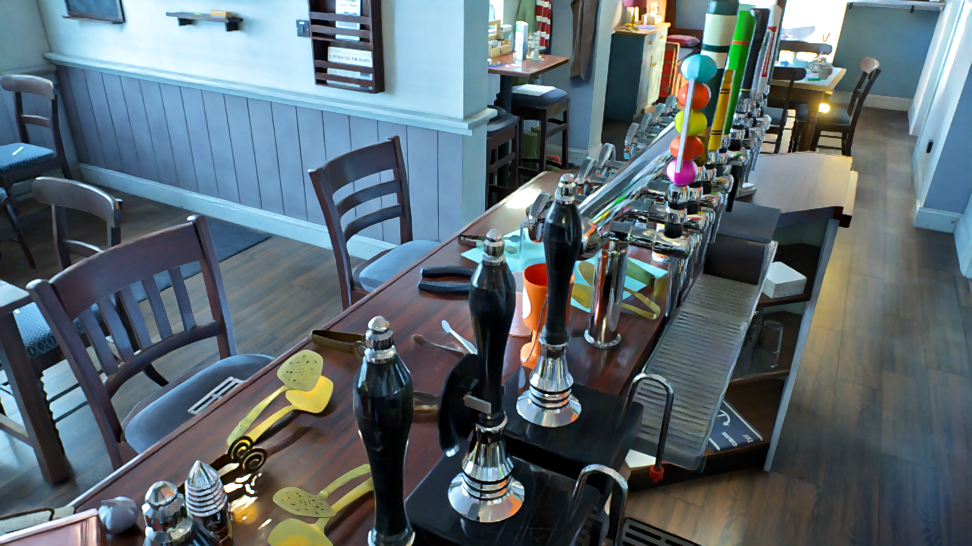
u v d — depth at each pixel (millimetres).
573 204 937
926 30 7309
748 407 2701
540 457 1038
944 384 3099
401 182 2451
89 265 1566
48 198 2691
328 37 3539
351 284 2263
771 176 2314
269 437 1113
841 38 7704
